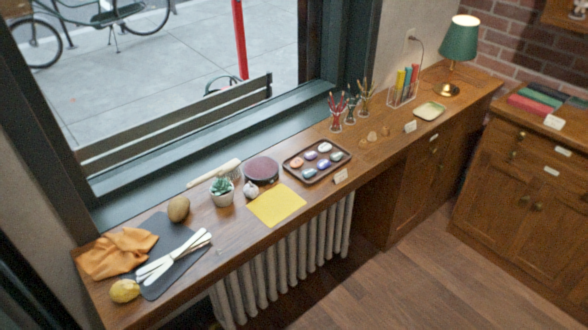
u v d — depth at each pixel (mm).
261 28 4696
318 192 1385
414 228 2331
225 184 1300
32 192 1039
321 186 1408
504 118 1714
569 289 1837
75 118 3277
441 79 1987
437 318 1904
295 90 1925
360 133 1648
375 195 2017
